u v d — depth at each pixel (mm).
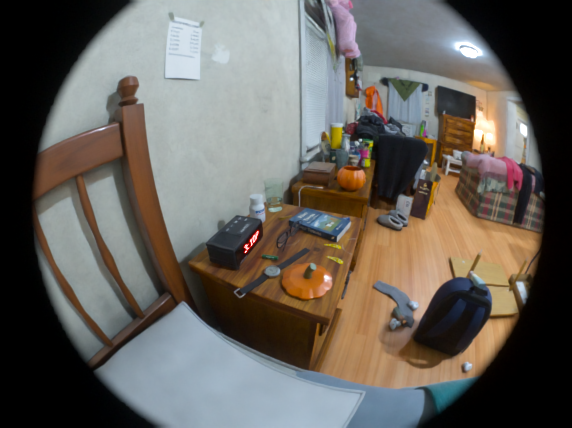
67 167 222
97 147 282
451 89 3257
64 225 260
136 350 227
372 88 4237
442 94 3419
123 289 377
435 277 1163
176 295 527
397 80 3915
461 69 2383
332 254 560
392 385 589
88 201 286
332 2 1072
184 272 651
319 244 604
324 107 1926
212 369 235
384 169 1879
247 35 685
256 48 765
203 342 294
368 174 1470
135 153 364
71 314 244
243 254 516
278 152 1155
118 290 407
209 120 647
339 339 869
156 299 537
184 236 637
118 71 305
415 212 1947
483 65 1649
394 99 4160
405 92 3955
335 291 439
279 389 228
